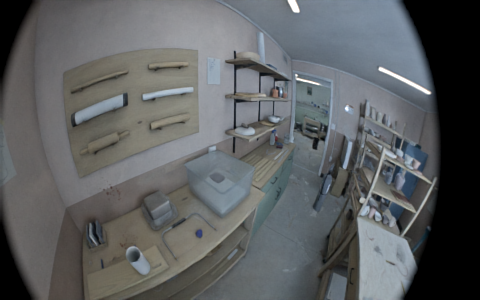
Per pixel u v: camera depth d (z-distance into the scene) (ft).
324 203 5.973
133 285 1.063
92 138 1.572
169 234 2.230
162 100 2.605
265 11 2.917
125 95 1.793
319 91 15.174
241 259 4.284
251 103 5.106
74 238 0.960
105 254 1.300
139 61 1.937
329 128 7.186
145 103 2.337
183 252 1.921
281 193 6.840
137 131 2.355
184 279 2.330
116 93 1.790
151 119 2.533
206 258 2.976
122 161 2.262
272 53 5.651
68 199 1.131
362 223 1.396
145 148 2.578
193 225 2.499
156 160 2.908
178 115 2.890
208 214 2.782
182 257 1.826
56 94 0.663
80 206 1.411
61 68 0.597
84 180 1.524
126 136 2.187
